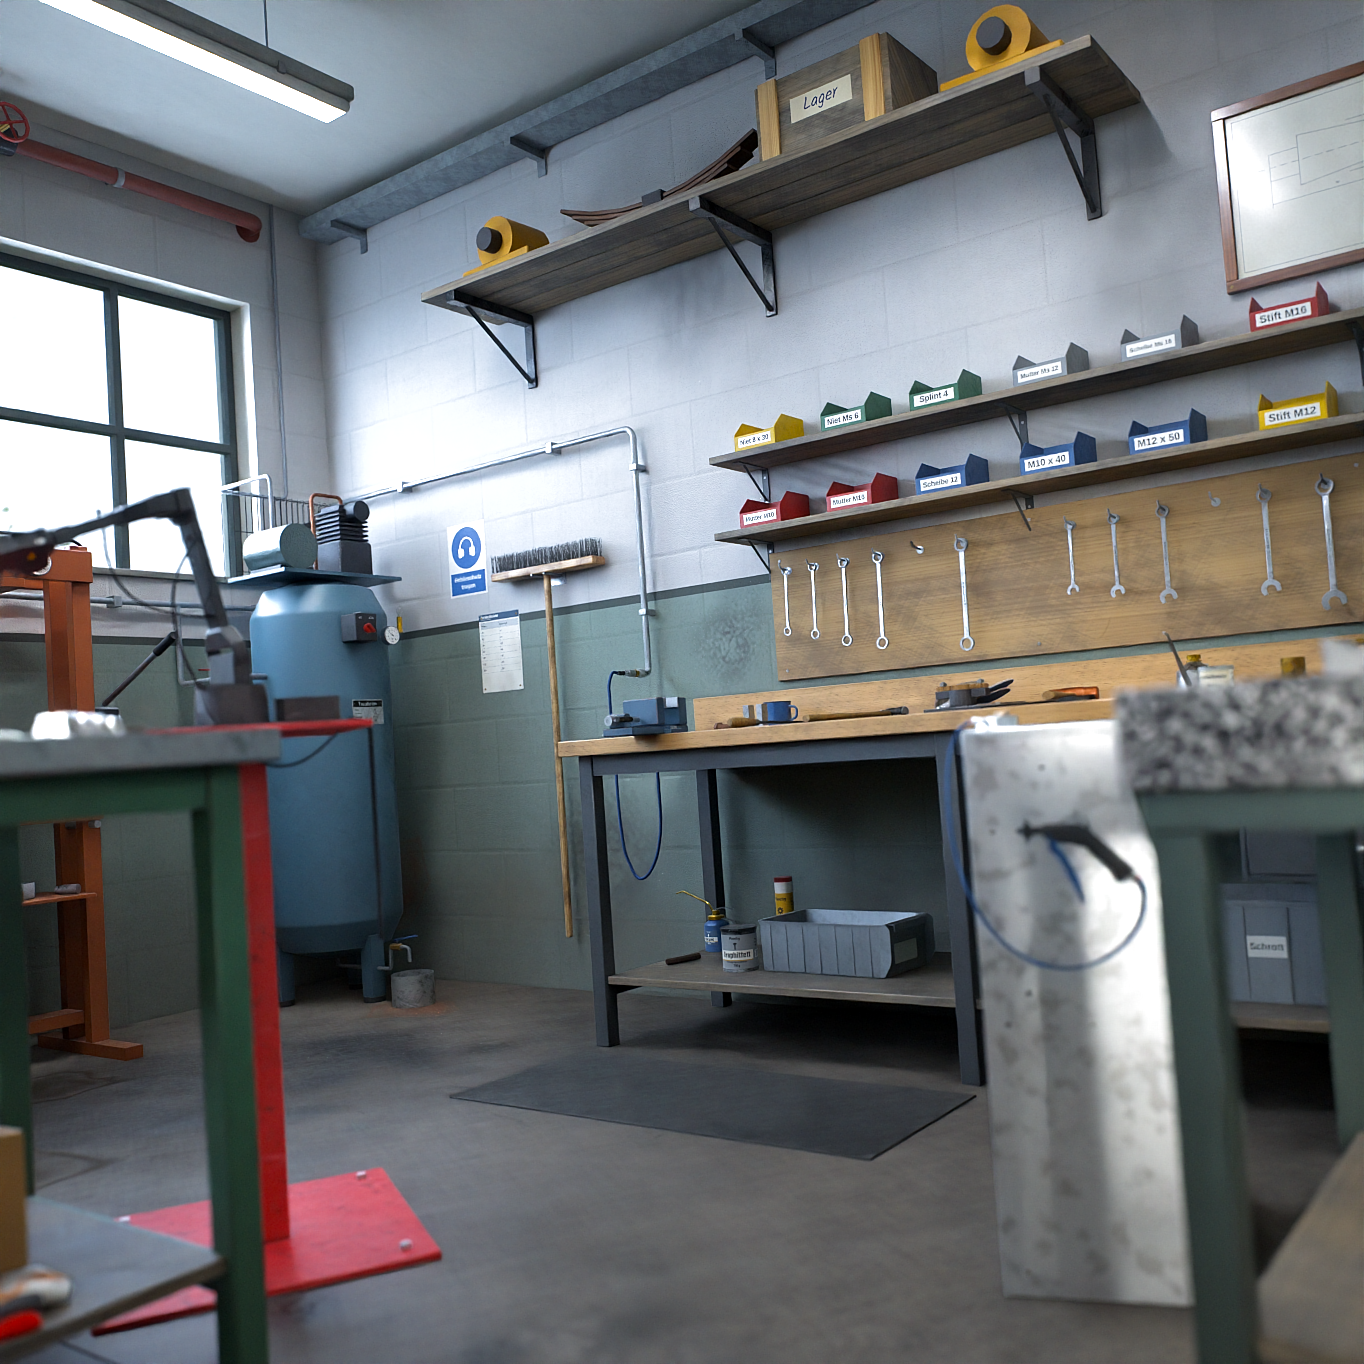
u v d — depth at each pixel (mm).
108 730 1785
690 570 4371
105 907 4561
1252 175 3299
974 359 3762
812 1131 2762
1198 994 1237
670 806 4421
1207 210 3377
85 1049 4109
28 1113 2135
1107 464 3331
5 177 4495
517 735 4848
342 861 4639
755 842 4215
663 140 4438
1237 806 1211
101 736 1600
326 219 5241
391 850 4799
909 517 3882
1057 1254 1891
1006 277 3704
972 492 3552
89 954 4103
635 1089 3208
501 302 4644
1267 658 3263
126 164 4869
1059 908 1903
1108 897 1883
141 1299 1632
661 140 4443
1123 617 3491
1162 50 3445
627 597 4533
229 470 5276
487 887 4942
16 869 2152
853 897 4000
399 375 5237
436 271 5108
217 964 1748
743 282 4242
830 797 4049
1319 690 1160
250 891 2330
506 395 4881
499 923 4904
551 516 4746
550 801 4749
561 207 4716
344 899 4632
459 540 5028
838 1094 3037
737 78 4256
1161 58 3446
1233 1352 1218
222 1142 1741
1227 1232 1221
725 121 4284
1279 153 3261
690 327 4370
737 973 3629
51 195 4623
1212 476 3370
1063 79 3316
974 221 3762
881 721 3147
